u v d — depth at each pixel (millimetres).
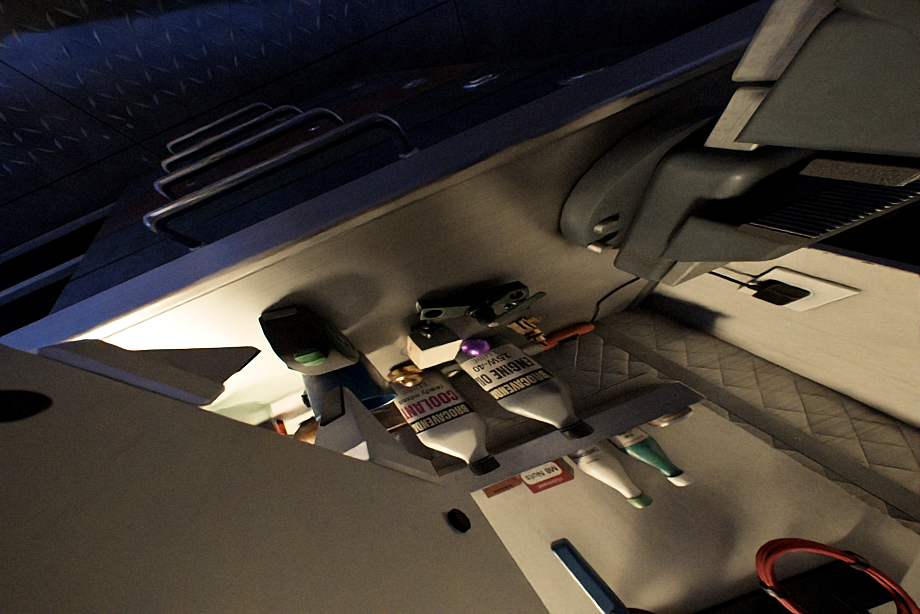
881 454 411
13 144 511
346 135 179
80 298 219
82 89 483
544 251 255
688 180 150
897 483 389
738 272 397
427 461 91
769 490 411
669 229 188
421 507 59
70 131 522
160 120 553
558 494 478
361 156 238
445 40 604
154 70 494
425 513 58
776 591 327
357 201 136
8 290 385
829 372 440
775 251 134
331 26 524
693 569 386
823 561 360
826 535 372
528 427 557
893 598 309
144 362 54
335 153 265
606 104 127
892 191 119
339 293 198
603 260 329
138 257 241
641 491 412
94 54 456
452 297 270
